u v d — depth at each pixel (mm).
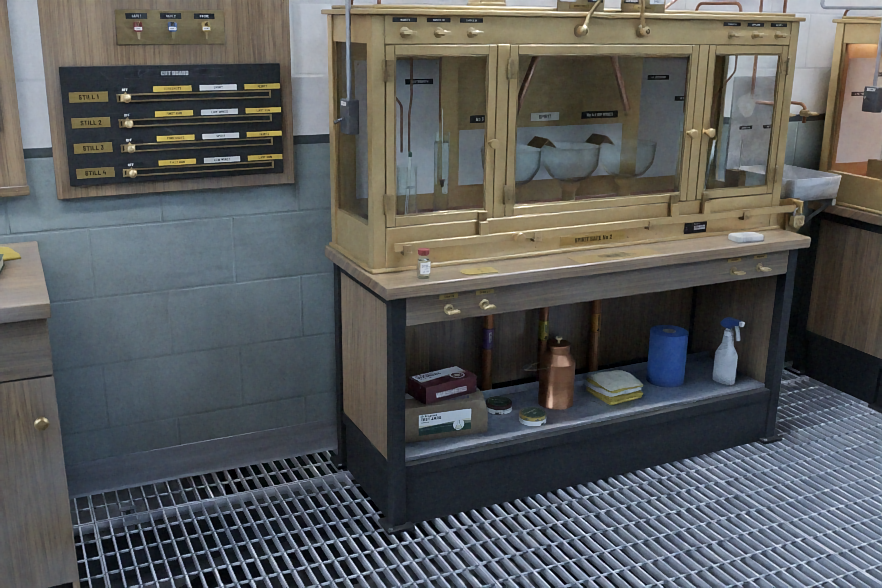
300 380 3268
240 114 2891
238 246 3039
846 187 3799
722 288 3618
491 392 3304
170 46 2756
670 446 3287
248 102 2892
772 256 3238
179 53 2773
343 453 3248
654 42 2928
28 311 2142
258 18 2845
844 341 3915
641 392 3300
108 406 2995
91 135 2719
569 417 3146
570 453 3093
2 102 2601
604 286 2951
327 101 3036
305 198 3094
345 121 2686
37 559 2336
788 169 3899
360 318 2927
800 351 4136
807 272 4046
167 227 2922
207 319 3061
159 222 2907
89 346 2917
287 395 3262
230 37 2824
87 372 2936
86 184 2750
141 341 2985
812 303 4053
